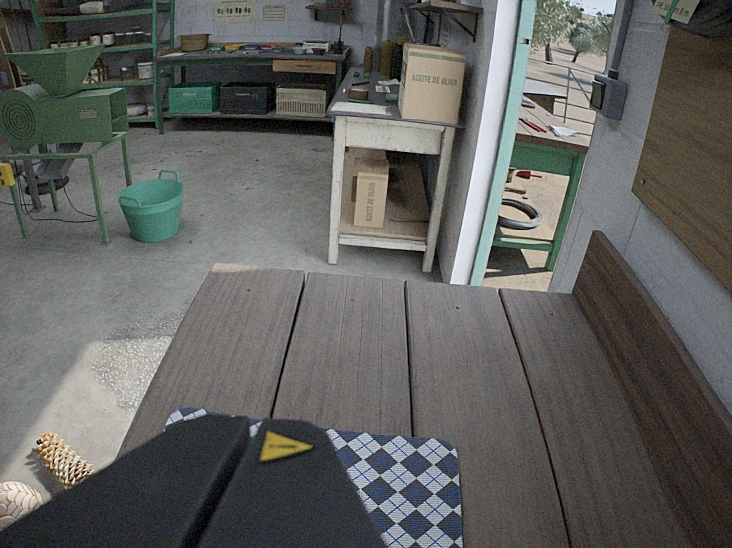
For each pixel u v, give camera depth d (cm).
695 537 37.8
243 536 5.7
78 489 6.1
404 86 197.6
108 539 5.1
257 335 65.5
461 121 211.9
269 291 75.0
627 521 41.2
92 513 5.6
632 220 67.8
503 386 60.6
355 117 207.1
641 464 48.2
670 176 53.8
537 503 44.4
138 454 7.5
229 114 439.5
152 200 271.9
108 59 460.9
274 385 57.6
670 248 56.4
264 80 484.1
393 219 258.2
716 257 43.5
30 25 431.7
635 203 66.9
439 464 48.7
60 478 112.5
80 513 5.6
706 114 44.8
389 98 234.7
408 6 329.1
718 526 35.4
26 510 98.7
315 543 5.7
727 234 41.6
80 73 213.1
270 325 67.7
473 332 70.4
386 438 51.5
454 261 218.3
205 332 64.8
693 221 48.4
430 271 250.6
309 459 7.9
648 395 52.3
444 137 210.5
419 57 187.9
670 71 51.7
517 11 153.8
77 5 421.8
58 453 116.3
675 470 42.9
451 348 66.8
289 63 405.2
